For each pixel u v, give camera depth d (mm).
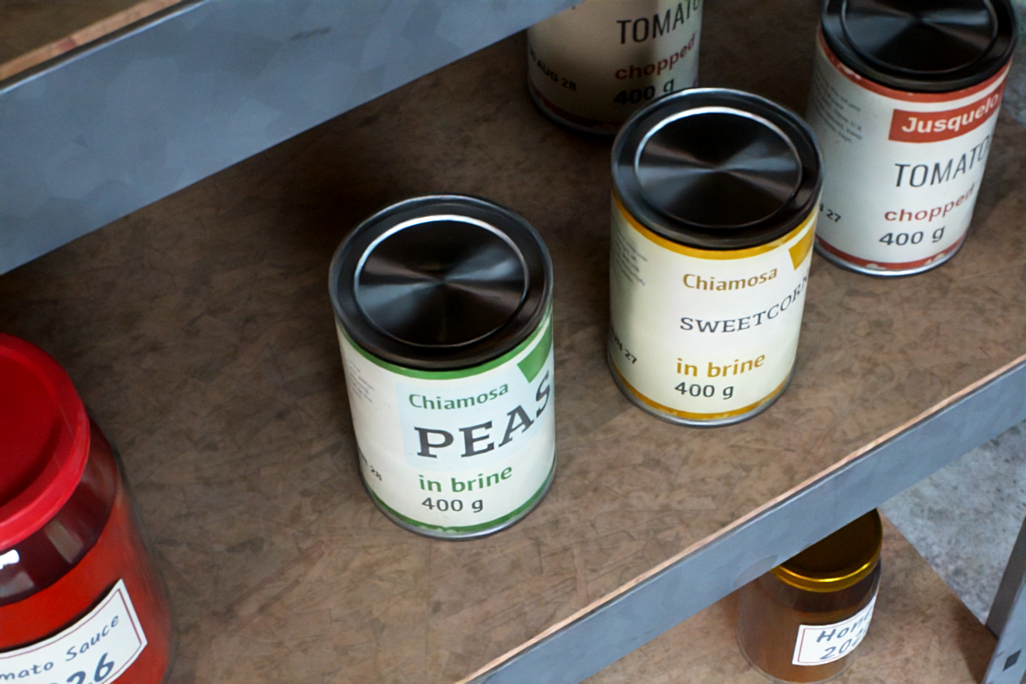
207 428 740
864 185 737
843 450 738
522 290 639
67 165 390
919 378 756
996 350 764
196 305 770
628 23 761
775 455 737
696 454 736
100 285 775
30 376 581
